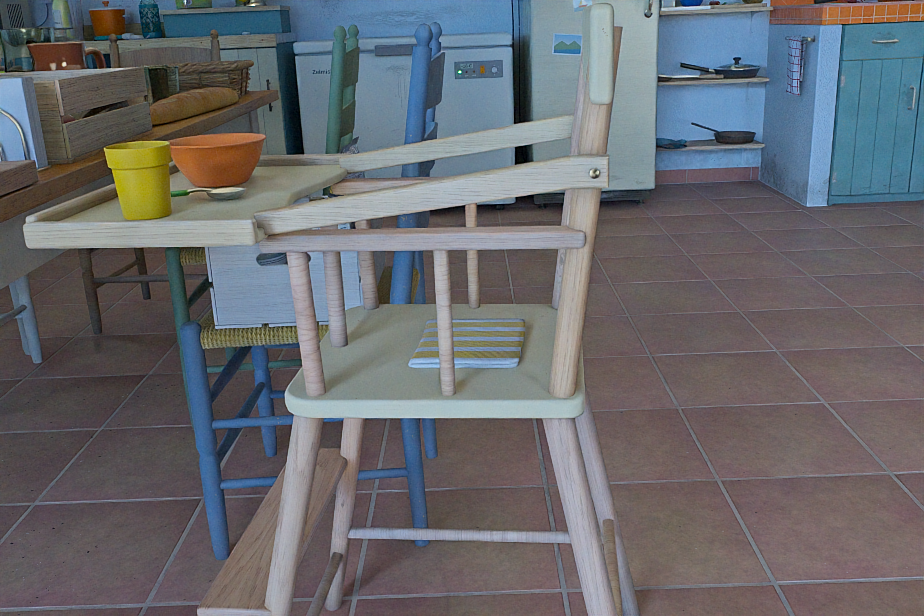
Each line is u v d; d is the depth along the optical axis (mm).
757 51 4819
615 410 2216
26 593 1587
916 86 4143
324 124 4343
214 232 856
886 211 4172
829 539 1646
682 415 2174
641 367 2473
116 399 2407
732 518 1727
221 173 1091
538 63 4219
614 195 4498
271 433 2032
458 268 3522
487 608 1495
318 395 963
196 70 2286
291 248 903
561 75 4236
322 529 1748
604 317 2889
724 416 2158
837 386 2298
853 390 2271
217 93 2076
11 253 1201
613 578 1214
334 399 954
